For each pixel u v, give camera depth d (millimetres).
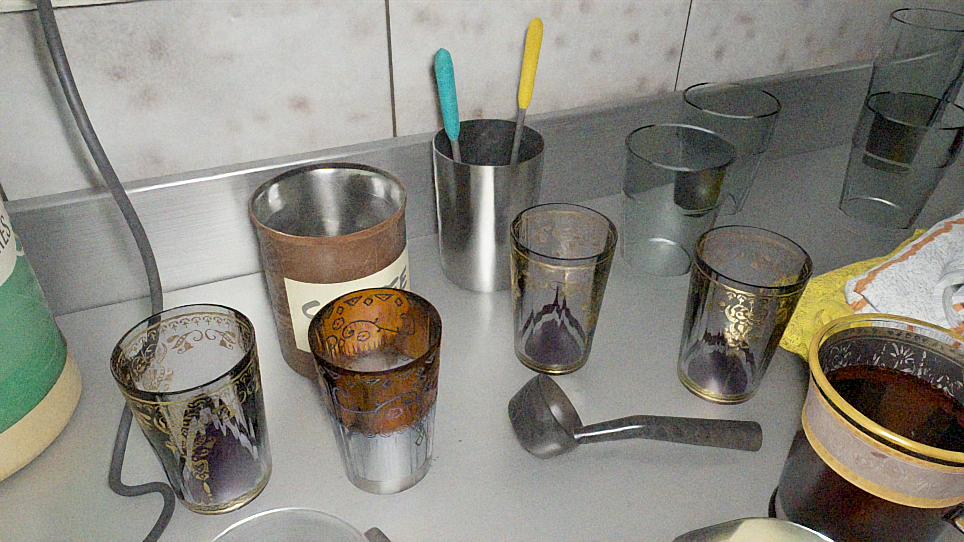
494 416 388
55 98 402
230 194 460
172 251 466
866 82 655
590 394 403
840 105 658
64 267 442
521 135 466
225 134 453
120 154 433
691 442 362
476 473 356
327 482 350
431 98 498
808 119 651
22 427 344
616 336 445
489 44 494
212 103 439
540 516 336
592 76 544
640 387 408
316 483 350
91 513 334
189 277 481
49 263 437
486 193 430
